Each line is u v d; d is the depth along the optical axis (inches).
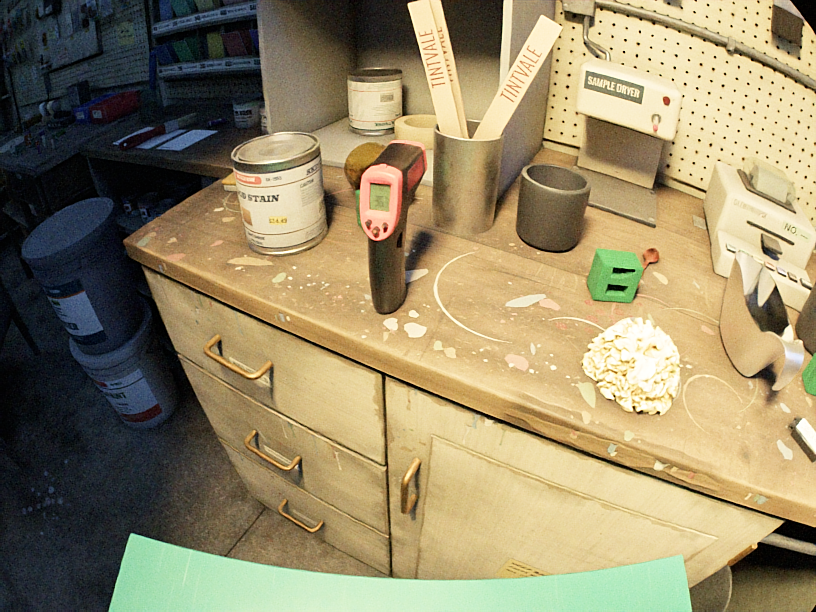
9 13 58.50
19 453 48.38
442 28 17.98
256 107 37.13
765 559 26.70
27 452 48.80
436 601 12.62
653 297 19.07
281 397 24.37
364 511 29.14
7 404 55.01
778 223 18.92
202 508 46.53
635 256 18.03
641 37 23.75
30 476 45.89
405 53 32.87
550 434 15.00
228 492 48.46
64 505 43.73
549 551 20.54
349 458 24.76
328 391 21.25
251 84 43.57
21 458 47.80
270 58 26.87
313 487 31.20
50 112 60.98
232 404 29.30
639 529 15.94
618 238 22.97
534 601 12.37
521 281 19.83
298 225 20.59
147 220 47.42
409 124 32.53
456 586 13.01
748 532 12.78
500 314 18.17
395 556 32.73
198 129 39.39
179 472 49.95
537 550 21.04
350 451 24.37
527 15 20.13
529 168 21.15
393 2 30.15
